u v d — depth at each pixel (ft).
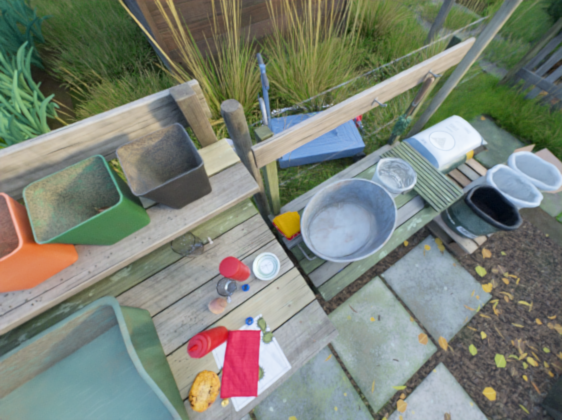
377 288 4.849
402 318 4.593
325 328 2.102
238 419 1.805
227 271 1.657
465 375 4.191
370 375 4.157
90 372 1.916
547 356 4.350
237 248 2.434
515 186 4.740
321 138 6.007
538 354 4.362
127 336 1.590
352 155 6.173
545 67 6.688
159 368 1.775
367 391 4.051
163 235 1.370
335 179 4.181
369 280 4.931
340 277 3.383
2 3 7.932
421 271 5.027
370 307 4.677
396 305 4.702
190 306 2.168
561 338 4.491
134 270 2.313
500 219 4.540
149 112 1.391
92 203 1.353
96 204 1.373
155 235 1.369
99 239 1.203
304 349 2.024
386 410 3.945
